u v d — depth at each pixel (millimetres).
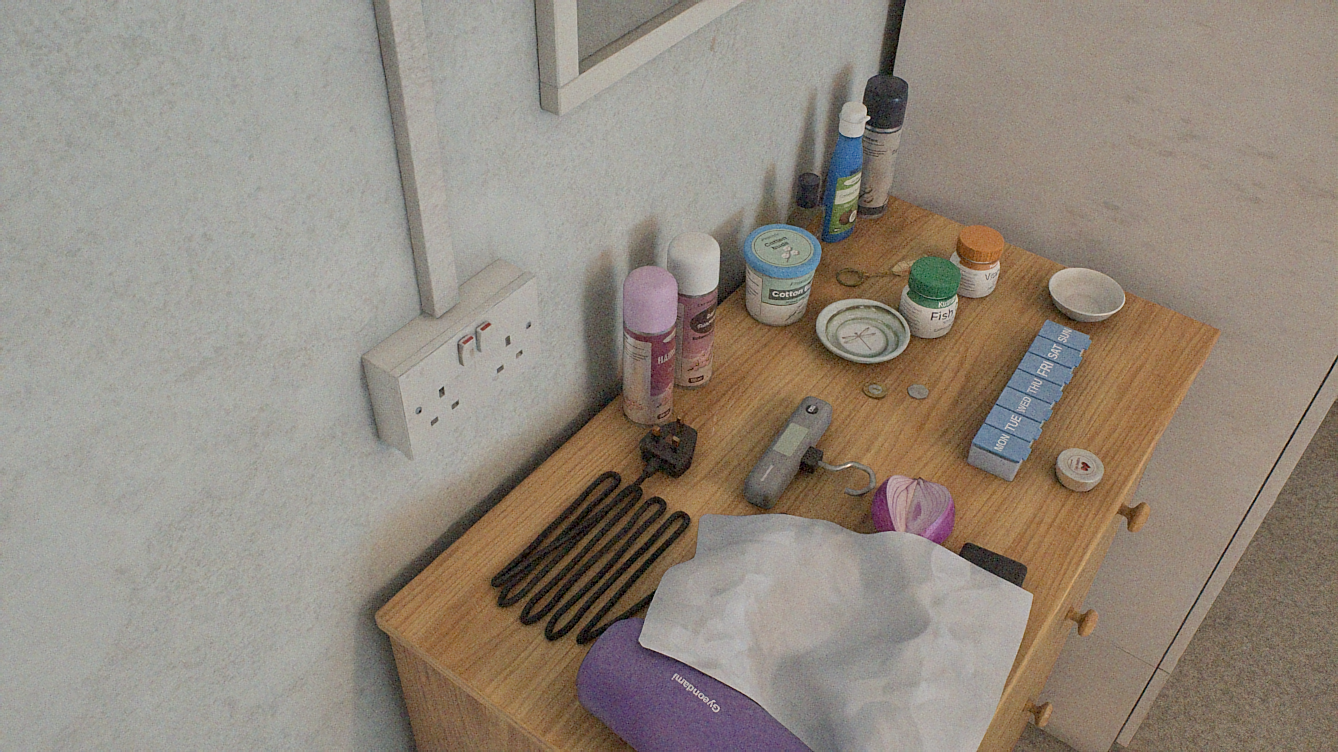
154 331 666
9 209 562
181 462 728
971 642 895
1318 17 1059
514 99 844
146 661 781
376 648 1016
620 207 1032
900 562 945
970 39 1280
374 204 771
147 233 633
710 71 1058
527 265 950
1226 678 1960
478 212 866
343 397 831
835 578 961
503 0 788
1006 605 919
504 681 902
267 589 855
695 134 1086
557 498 1038
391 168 769
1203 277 1270
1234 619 2048
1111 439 1111
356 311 802
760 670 879
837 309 1212
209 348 706
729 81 1095
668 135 1046
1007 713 1211
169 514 739
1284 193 1166
